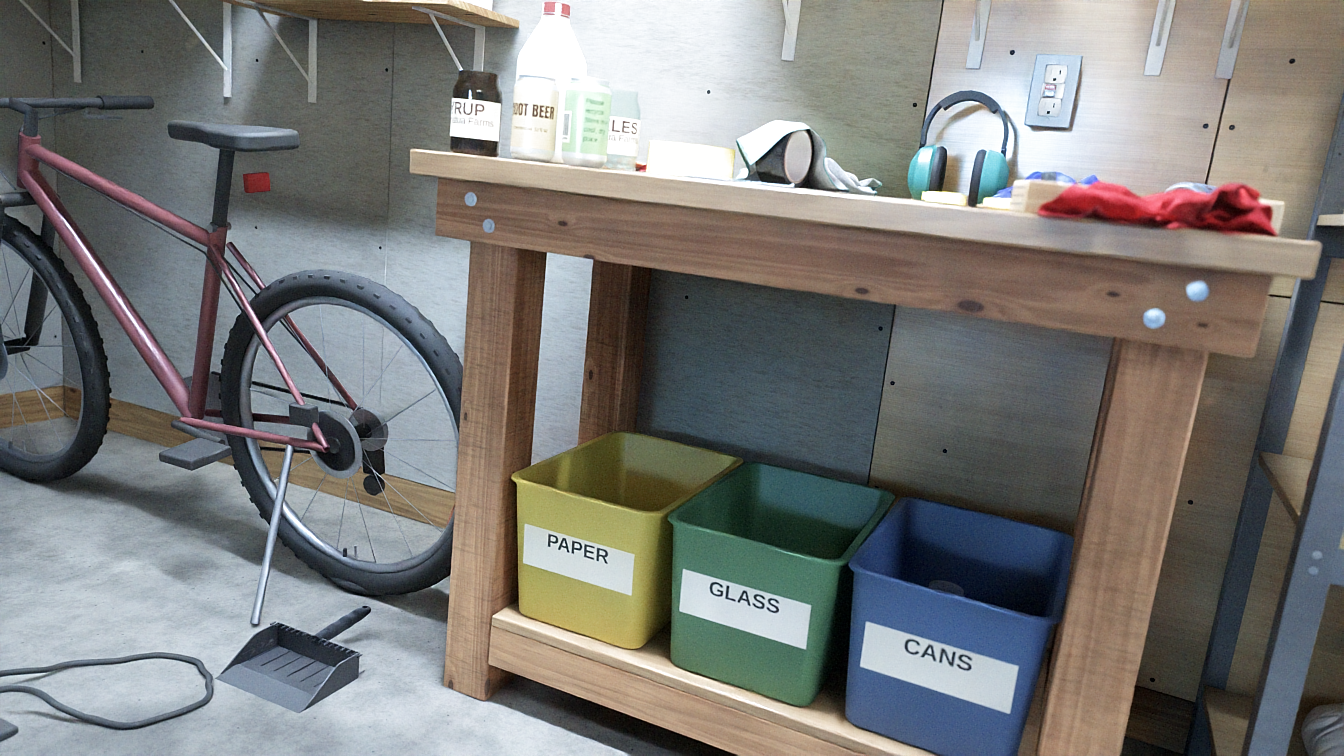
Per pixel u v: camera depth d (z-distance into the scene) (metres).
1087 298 1.079
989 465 1.737
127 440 2.712
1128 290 1.060
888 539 1.504
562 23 1.508
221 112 2.416
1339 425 1.123
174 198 2.532
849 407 1.832
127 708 1.487
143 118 2.537
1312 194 1.476
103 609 1.775
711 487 1.572
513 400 1.505
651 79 1.909
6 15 2.532
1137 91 1.554
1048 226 1.057
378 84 2.197
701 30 1.850
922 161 1.579
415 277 2.233
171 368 2.033
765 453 1.921
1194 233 1.000
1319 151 1.465
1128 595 1.142
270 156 2.369
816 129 1.782
